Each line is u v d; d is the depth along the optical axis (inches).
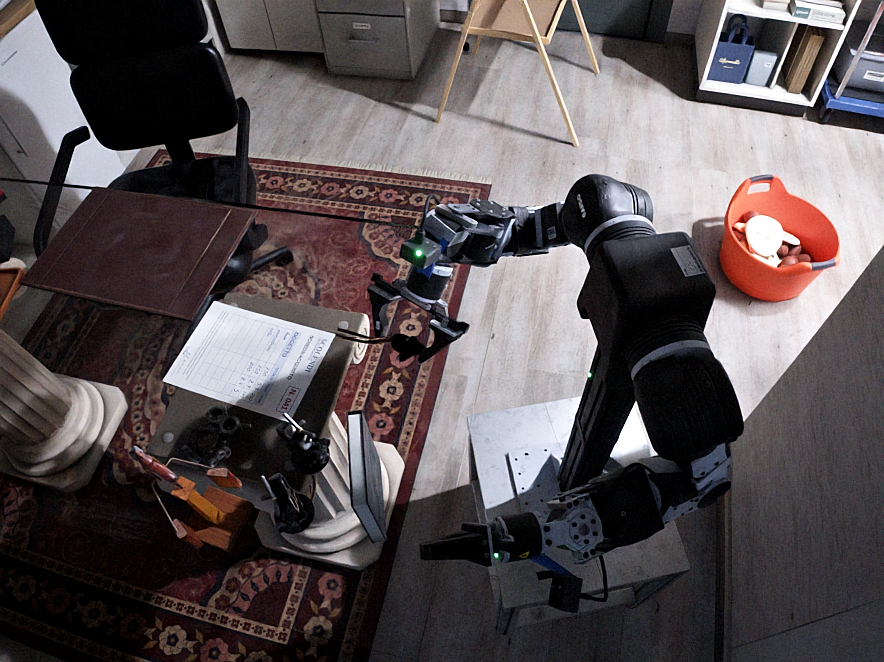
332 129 111.31
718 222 95.25
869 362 41.40
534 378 79.92
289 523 37.64
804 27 101.79
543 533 27.85
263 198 100.84
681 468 28.80
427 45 125.52
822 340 49.74
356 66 119.30
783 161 103.61
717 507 68.68
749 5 96.81
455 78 119.66
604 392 34.71
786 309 85.15
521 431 55.54
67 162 67.17
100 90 67.43
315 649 61.50
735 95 110.97
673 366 25.71
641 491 30.30
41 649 61.05
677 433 24.44
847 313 45.90
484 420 56.28
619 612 63.05
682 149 105.67
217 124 74.07
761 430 60.54
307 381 46.01
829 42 99.52
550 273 90.01
